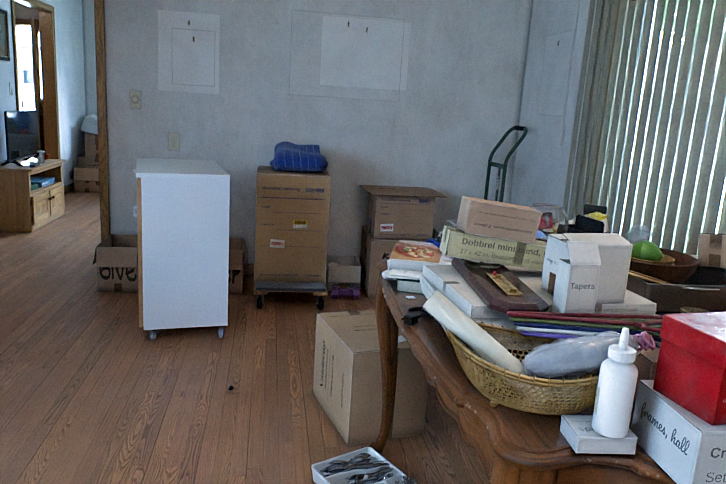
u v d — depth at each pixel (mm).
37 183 5811
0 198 5397
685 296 1609
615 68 3149
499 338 1255
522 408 1104
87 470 2127
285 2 4210
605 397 989
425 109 4510
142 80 4188
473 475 2242
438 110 4525
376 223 4191
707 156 2471
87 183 7789
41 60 7045
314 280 4010
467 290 1439
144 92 4206
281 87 4329
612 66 3185
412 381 2429
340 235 4626
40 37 6992
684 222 2595
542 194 4192
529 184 4405
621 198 3062
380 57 4382
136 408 2564
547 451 1005
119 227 4379
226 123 4329
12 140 5467
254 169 4427
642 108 2918
